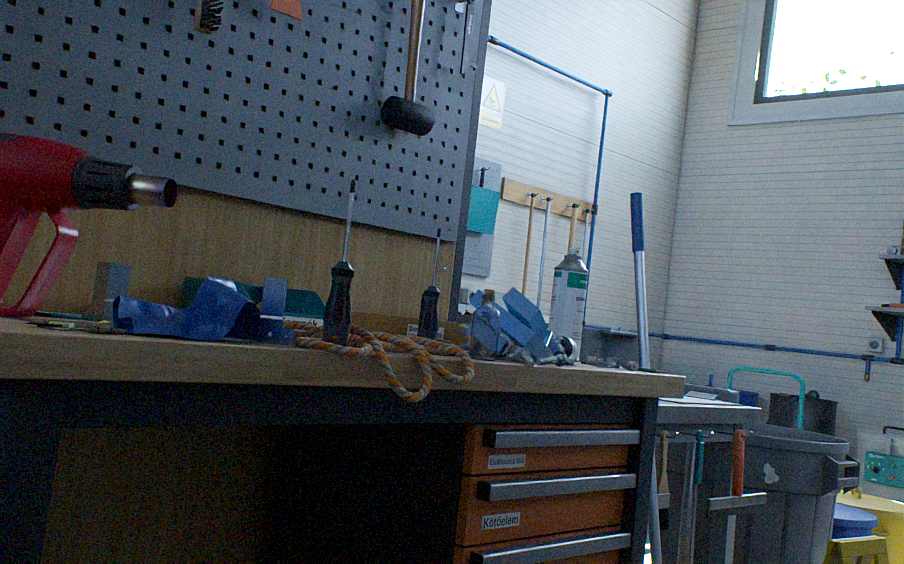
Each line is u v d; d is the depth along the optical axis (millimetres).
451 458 1406
